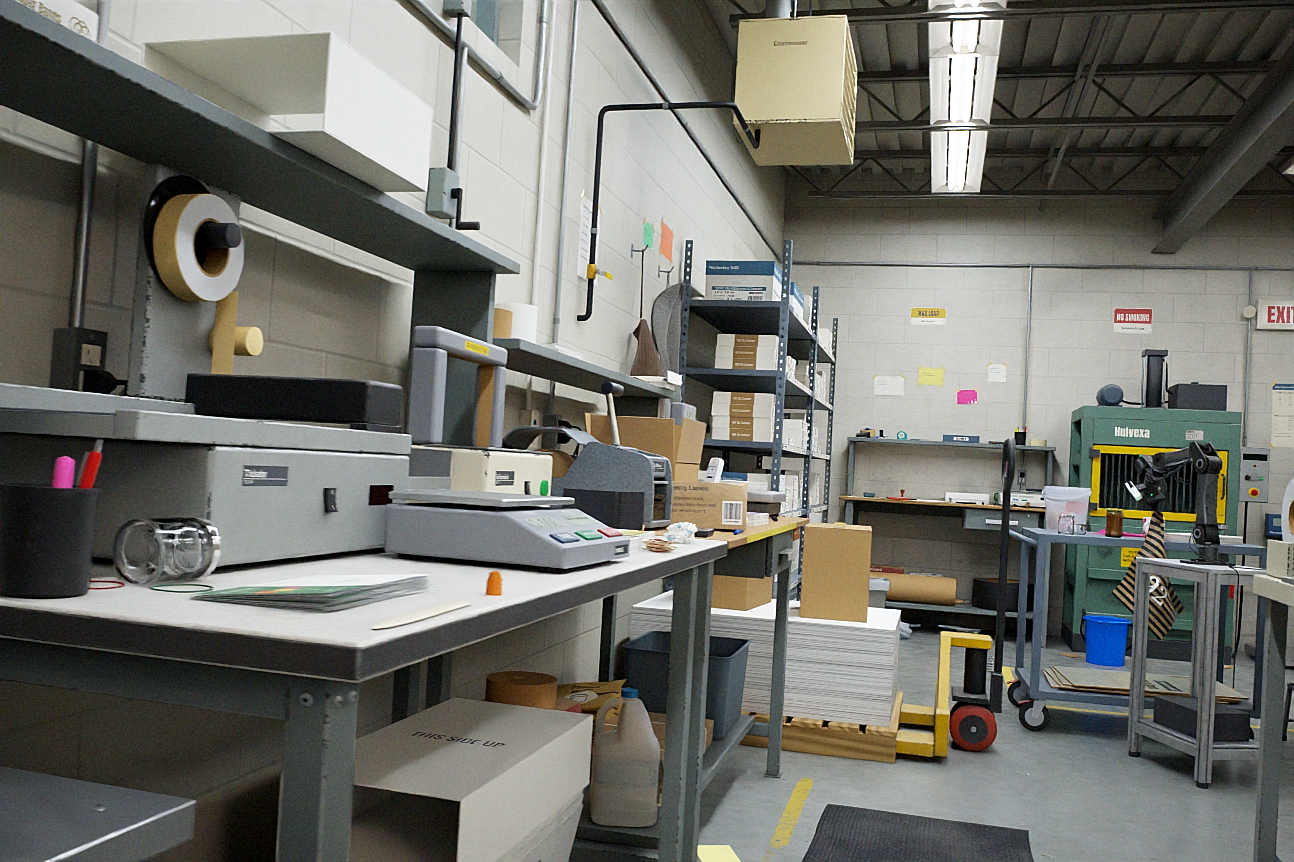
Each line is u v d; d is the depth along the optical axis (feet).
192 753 6.133
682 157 16.676
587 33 12.129
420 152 5.890
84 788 2.666
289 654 2.782
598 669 13.687
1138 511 22.586
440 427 6.555
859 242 26.653
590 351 12.778
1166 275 24.817
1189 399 22.886
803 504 20.164
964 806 11.371
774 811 10.864
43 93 4.327
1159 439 22.518
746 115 13.297
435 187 8.562
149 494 3.940
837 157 14.478
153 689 3.076
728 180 20.198
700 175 17.928
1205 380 24.500
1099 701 14.743
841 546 13.859
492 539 4.760
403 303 8.311
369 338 7.842
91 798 2.596
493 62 9.703
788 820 10.599
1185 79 19.637
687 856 7.746
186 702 3.046
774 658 12.159
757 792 11.483
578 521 5.289
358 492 4.876
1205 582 12.670
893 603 24.187
